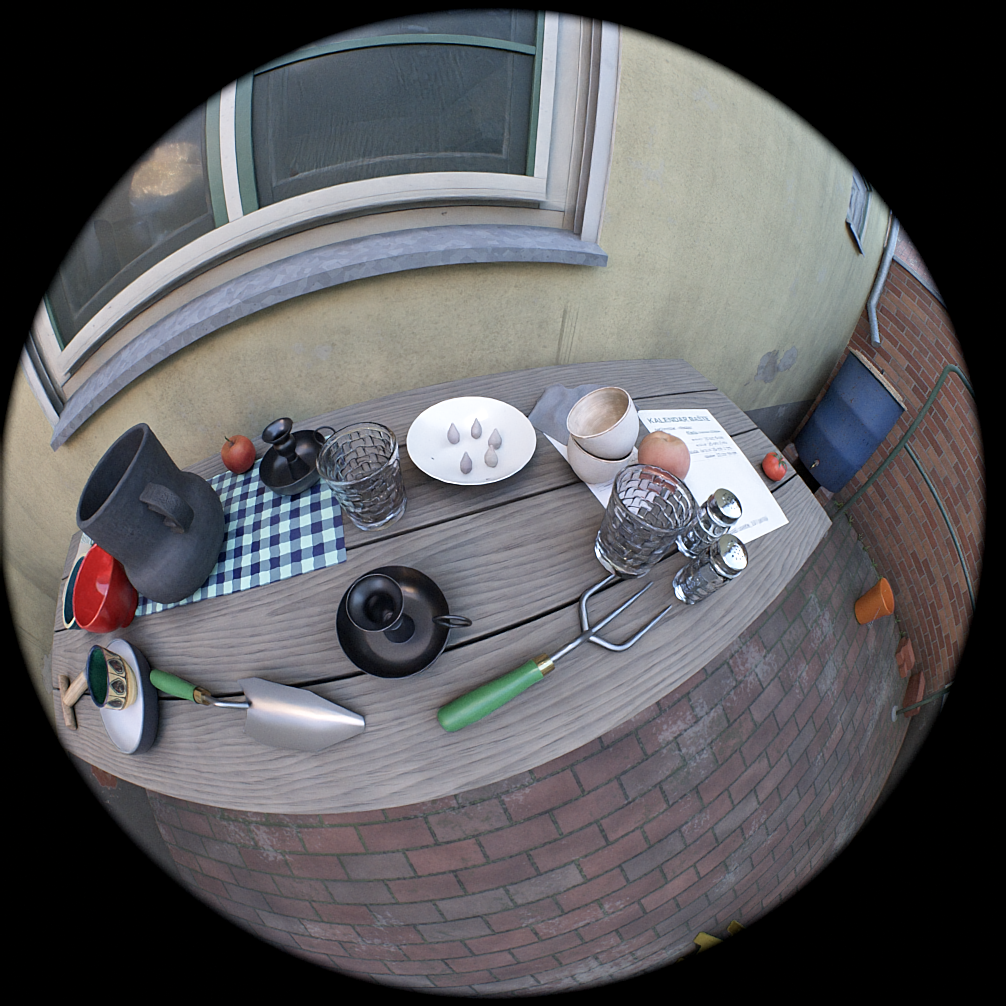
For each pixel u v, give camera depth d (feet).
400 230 1.173
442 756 0.734
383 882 1.486
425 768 0.706
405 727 0.781
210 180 0.423
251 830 1.496
